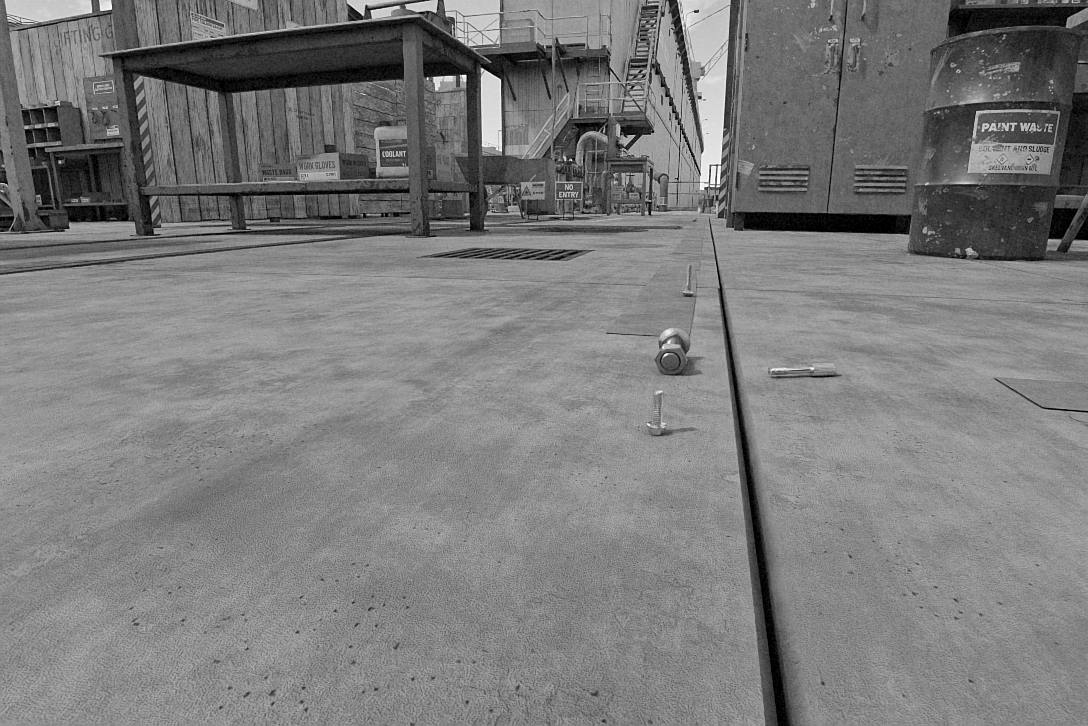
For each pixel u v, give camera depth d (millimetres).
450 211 6243
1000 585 198
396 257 1510
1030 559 213
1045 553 216
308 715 147
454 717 148
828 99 3060
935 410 376
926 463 297
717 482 277
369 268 1242
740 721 146
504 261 1395
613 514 248
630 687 157
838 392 414
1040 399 393
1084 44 3080
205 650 168
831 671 162
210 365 480
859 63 2981
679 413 370
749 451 326
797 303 802
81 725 141
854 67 2990
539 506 255
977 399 398
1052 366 483
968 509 250
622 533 234
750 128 3194
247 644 171
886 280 1069
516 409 377
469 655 169
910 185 3059
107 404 382
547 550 222
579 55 19798
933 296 875
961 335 604
